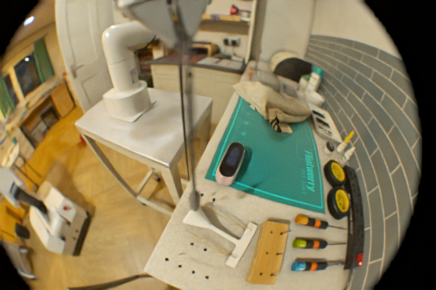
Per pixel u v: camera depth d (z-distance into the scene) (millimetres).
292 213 218
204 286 141
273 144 333
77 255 633
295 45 771
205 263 169
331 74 430
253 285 137
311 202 226
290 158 304
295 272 138
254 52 1002
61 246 477
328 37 368
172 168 304
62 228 549
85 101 1132
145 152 298
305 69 636
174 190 384
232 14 723
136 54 1347
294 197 238
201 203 238
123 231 901
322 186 248
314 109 487
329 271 112
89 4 453
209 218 220
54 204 595
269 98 381
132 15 58
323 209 210
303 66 629
